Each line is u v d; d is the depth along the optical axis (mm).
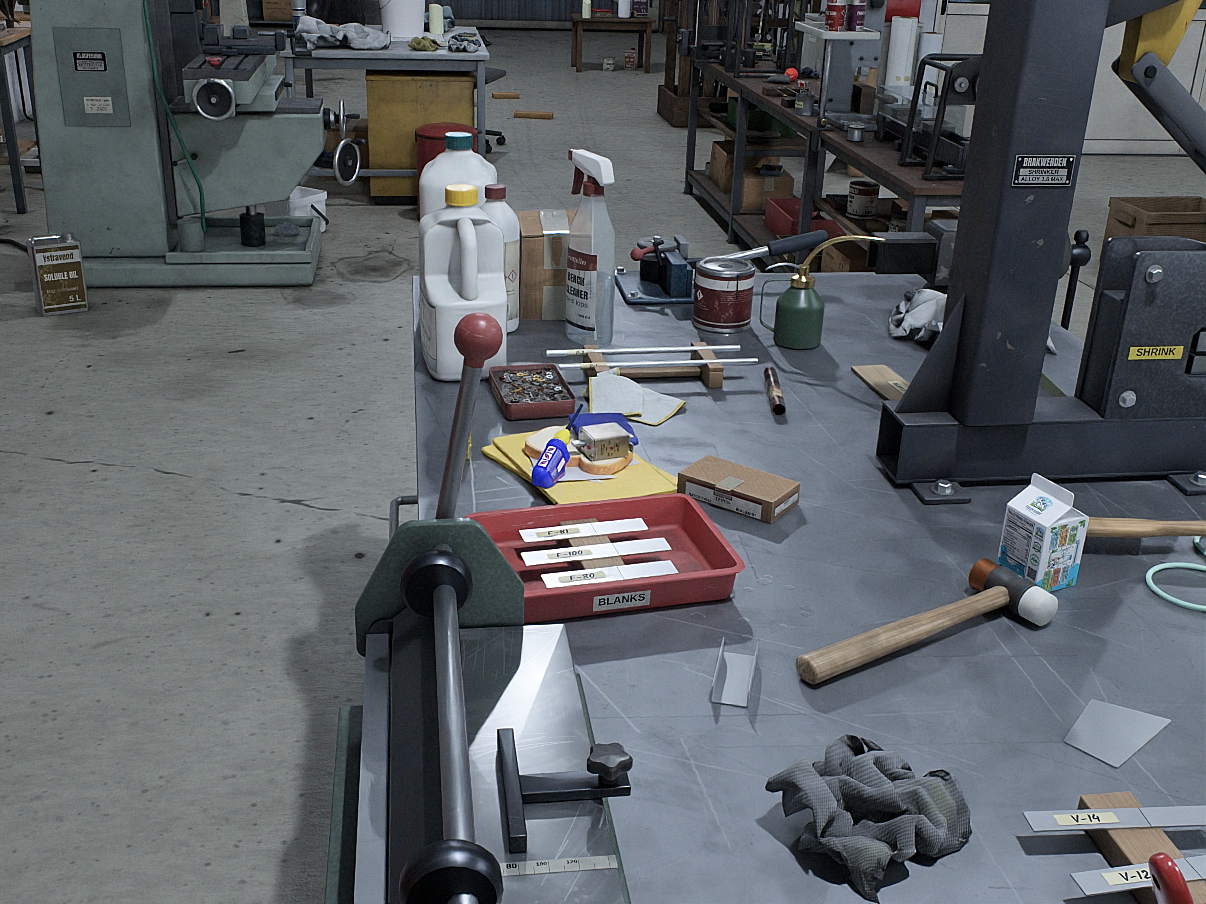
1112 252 1577
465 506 1512
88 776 2349
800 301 2043
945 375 1578
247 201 5159
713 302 2117
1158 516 1548
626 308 2244
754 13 8918
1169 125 1510
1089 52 1385
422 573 1003
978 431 1575
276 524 3285
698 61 6335
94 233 5077
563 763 939
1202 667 1243
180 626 2826
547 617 1277
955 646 1264
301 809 2285
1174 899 677
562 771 931
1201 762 1105
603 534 1399
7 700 2555
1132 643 1280
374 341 4608
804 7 5794
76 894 2078
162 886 2101
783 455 1679
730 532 1473
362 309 4945
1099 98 8330
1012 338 1513
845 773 1041
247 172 5113
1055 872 974
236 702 2574
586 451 1579
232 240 5432
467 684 1028
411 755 899
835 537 1470
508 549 1411
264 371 4293
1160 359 1570
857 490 1588
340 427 3877
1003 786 1067
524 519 1419
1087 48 1383
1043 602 1284
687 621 1291
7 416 3872
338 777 997
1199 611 1342
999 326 1504
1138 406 1593
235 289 5129
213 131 5031
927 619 1259
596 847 858
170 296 5017
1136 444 1615
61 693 2583
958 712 1161
